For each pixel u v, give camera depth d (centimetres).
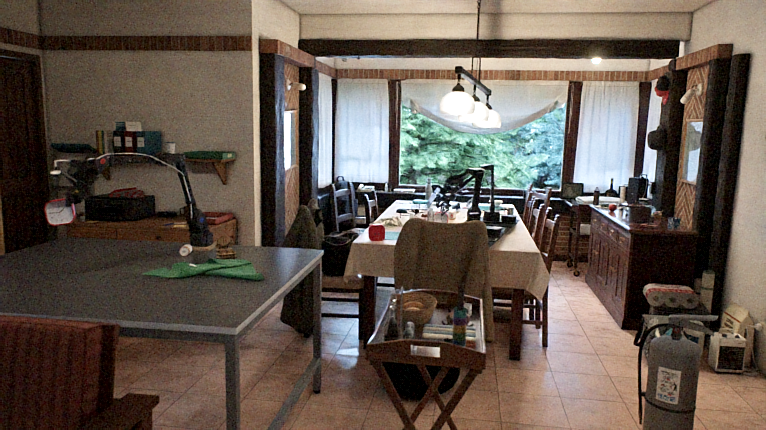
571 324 452.7
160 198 477.7
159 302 217.9
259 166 473.6
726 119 417.2
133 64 463.7
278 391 327.2
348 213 600.6
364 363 368.8
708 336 432.1
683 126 519.2
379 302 498.5
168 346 389.5
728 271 421.4
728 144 413.0
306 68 564.6
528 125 1417.7
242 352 382.2
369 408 309.8
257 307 214.6
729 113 413.6
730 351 374.3
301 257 298.0
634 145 647.3
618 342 416.1
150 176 476.1
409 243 345.6
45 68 475.3
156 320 198.0
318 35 563.7
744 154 404.8
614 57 528.7
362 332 408.8
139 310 208.1
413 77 668.2
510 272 363.1
